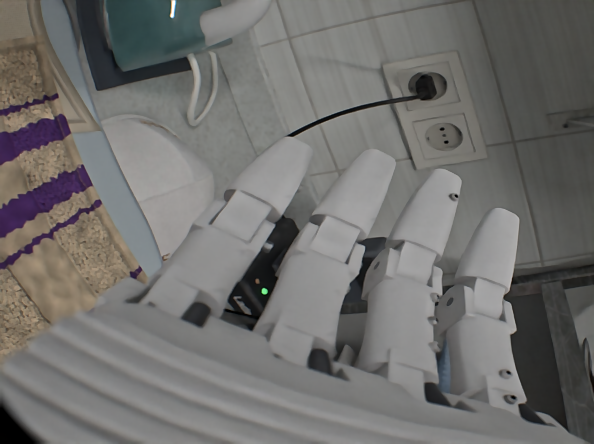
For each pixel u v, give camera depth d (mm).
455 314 104
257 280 395
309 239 94
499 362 88
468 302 105
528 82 485
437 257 116
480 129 504
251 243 82
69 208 156
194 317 54
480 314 103
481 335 95
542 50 467
